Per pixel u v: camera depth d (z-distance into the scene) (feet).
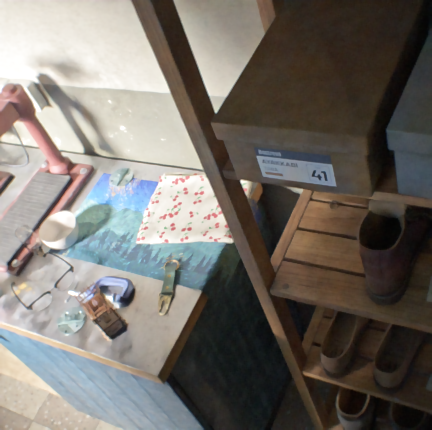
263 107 2.624
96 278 4.594
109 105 4.918
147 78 4.441
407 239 3.364
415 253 3.598
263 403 5.732
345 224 3.983
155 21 2.376
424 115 2.310
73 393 5.900
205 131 2.822
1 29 4.732
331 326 4.695
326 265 3.821
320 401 5.285
